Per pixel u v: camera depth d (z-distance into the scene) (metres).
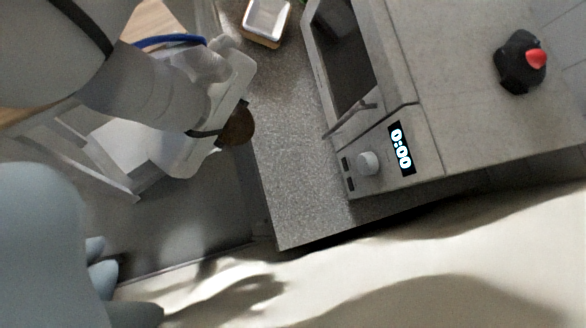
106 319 0.132
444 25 0.461
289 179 0.608
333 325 0.214
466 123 0.421
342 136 0.592
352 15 0.494
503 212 0.450
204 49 0.313
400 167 0.432
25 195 0.106
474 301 0.189
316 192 0.617
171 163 0.359
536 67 0.441
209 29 0.879
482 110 0.437
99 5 0.181
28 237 0.099
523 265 0.226
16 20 0.151
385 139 0.456
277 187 0.597
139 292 0.779
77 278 0.124
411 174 0.412
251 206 1.126
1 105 0.170
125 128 1.163
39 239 0.104
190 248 1.345
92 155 1.207
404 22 0.439
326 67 0.622
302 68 0.686
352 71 0.519
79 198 0.135
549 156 0.626
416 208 0.890
